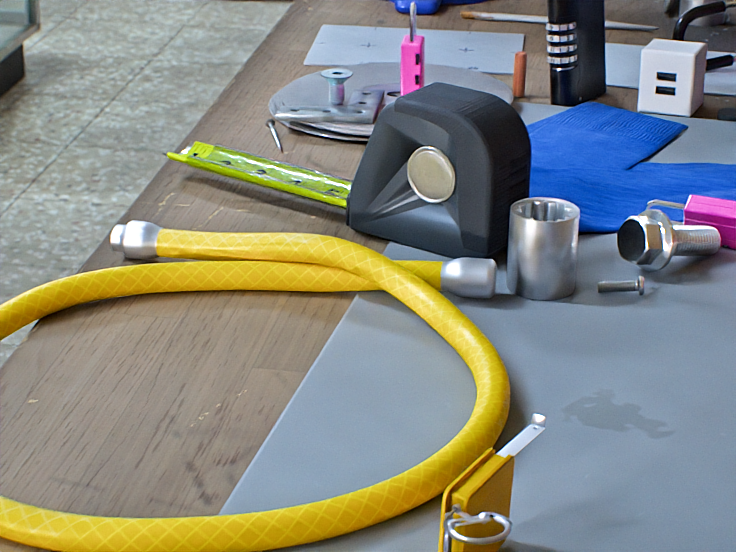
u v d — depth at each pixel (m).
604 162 1.076
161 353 0.848
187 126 3.751
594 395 0.810
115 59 4.178
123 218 1.003
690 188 1.040
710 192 1.035
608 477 0.743
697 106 1.187
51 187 3.415
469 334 0.833
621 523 0.710
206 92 3.963
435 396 0.807
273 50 1.305
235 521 0.679
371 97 1.164
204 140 1.124
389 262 0.884
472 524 0.659
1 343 2.794
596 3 1.193
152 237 0.936
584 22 1.186
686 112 1.171
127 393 0.810
